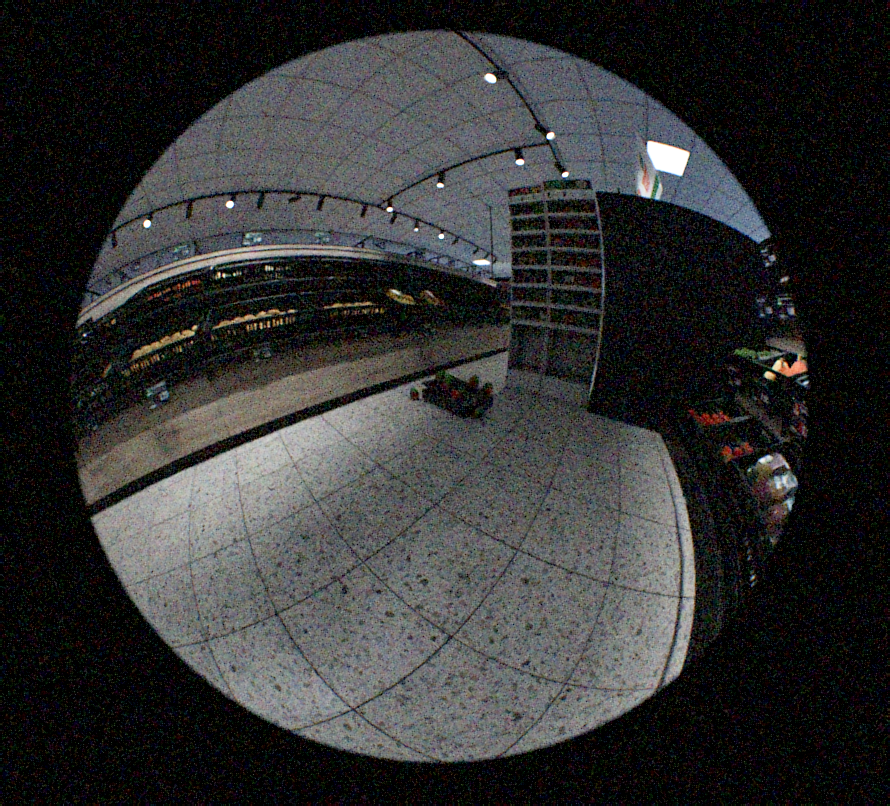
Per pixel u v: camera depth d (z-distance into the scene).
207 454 0.667
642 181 0.515
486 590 0.353
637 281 0.744
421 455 0.885
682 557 0.203
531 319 1.410
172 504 0.312
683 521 0.315
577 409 1.270
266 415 0.923
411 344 1.674
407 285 1.755
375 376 1.481
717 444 0.342
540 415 1.210
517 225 1.190
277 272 0.907
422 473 0.778
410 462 0.840
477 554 0.457
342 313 1.085
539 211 1.030
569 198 0.815
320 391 1.174
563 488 0.651
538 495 0.639
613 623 0.163
